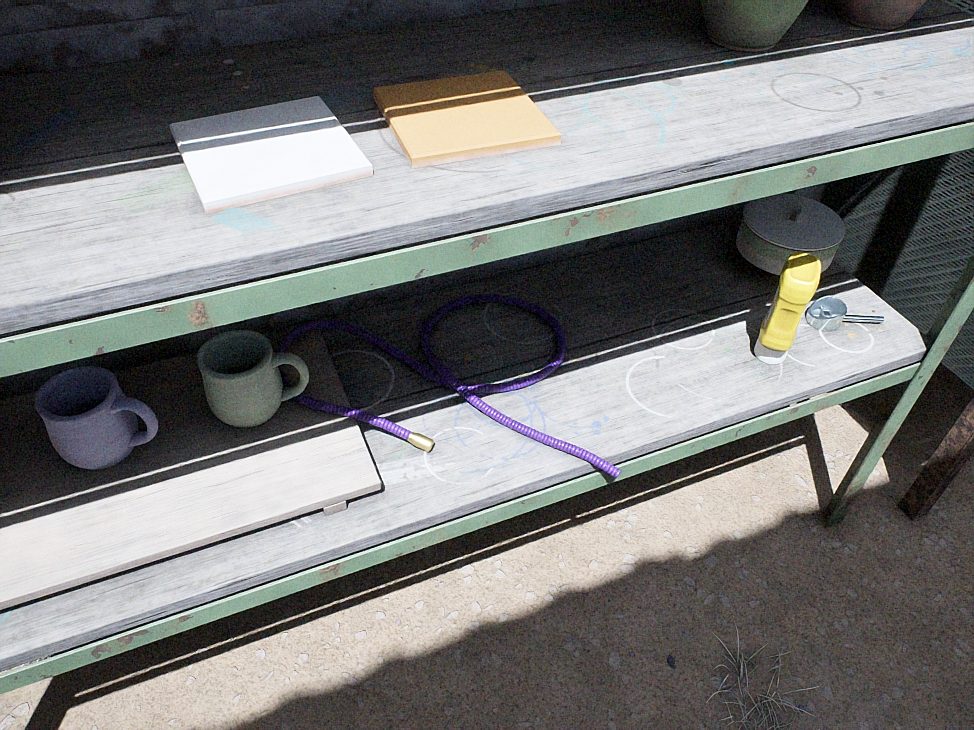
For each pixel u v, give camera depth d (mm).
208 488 809
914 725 1091
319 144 612
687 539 1303
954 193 1099
